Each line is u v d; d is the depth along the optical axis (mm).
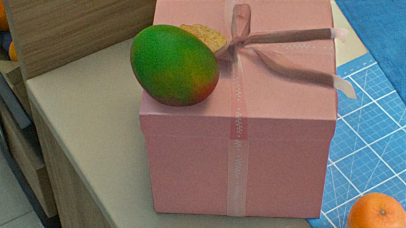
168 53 672
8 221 1842
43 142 1095
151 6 1030
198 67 686
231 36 794
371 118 940
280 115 725
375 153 905
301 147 757
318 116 722
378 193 814
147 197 872
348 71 993
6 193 1895
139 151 915
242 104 734
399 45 1021
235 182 803
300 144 753
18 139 1213
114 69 1005
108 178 890
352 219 801
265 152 766
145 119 738
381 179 880
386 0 1084
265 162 777
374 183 877
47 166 1153
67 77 997
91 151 917
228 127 736
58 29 971
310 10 816
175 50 672
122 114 954
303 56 773
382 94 966
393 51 1014
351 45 1028
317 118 721
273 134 740
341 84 749
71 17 970
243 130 737
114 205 866
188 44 678
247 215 850
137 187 881
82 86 986
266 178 797
